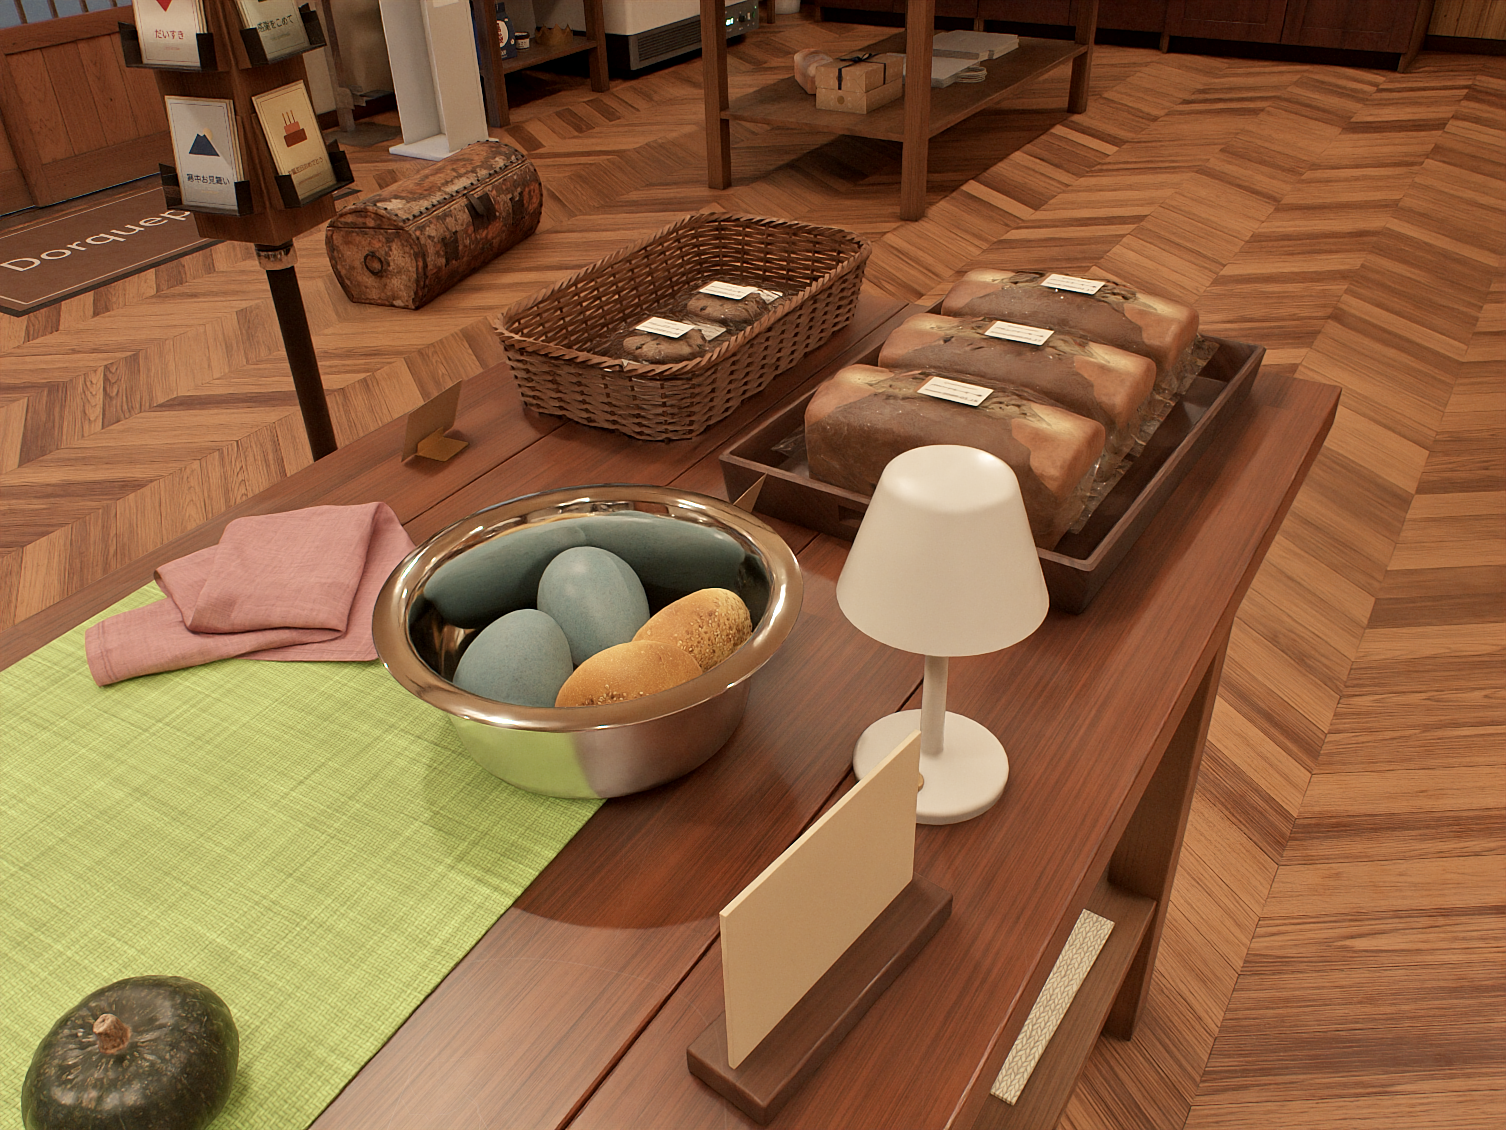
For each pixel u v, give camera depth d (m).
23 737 0.659
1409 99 4.595
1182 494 0.835
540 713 0.545
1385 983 1.377
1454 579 2.021
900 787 0.498
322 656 0.706
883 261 3.337
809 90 3.919
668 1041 0.494
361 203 3.049
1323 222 3.490
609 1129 0.463
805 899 0.464
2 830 0.601
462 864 0.574
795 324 0.984
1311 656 1.865
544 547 0.705
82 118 3.992
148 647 0.697
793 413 0.877
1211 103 4.637
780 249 1.138
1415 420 2.484
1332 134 4.235
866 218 3.643
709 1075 0.471
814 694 0.671
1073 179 3.899
